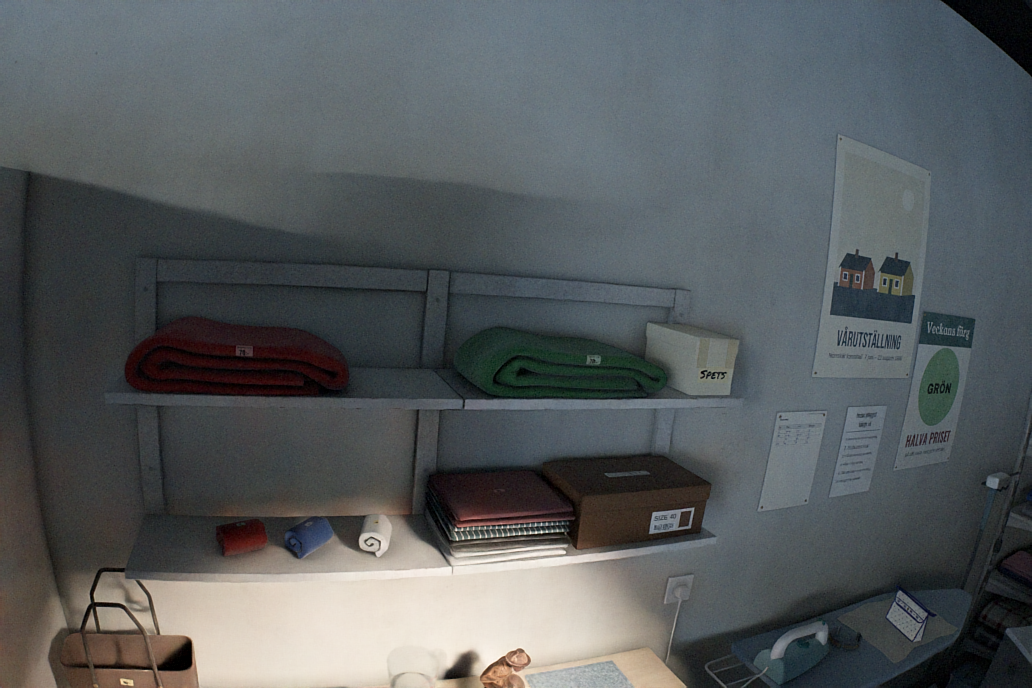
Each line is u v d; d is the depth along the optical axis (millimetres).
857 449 1847
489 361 1106
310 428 1259
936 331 1900
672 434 1569
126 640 1080
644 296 1441
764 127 1493
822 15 1498
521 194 1315
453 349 1332
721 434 1626
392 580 1388
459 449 1381
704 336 1271
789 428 1709
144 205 1058
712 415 1603
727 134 1459
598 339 1444
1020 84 1942
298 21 1084
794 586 1881
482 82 1237
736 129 1465
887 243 1726
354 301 1241
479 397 1101
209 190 1099
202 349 923
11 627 812
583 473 1355
